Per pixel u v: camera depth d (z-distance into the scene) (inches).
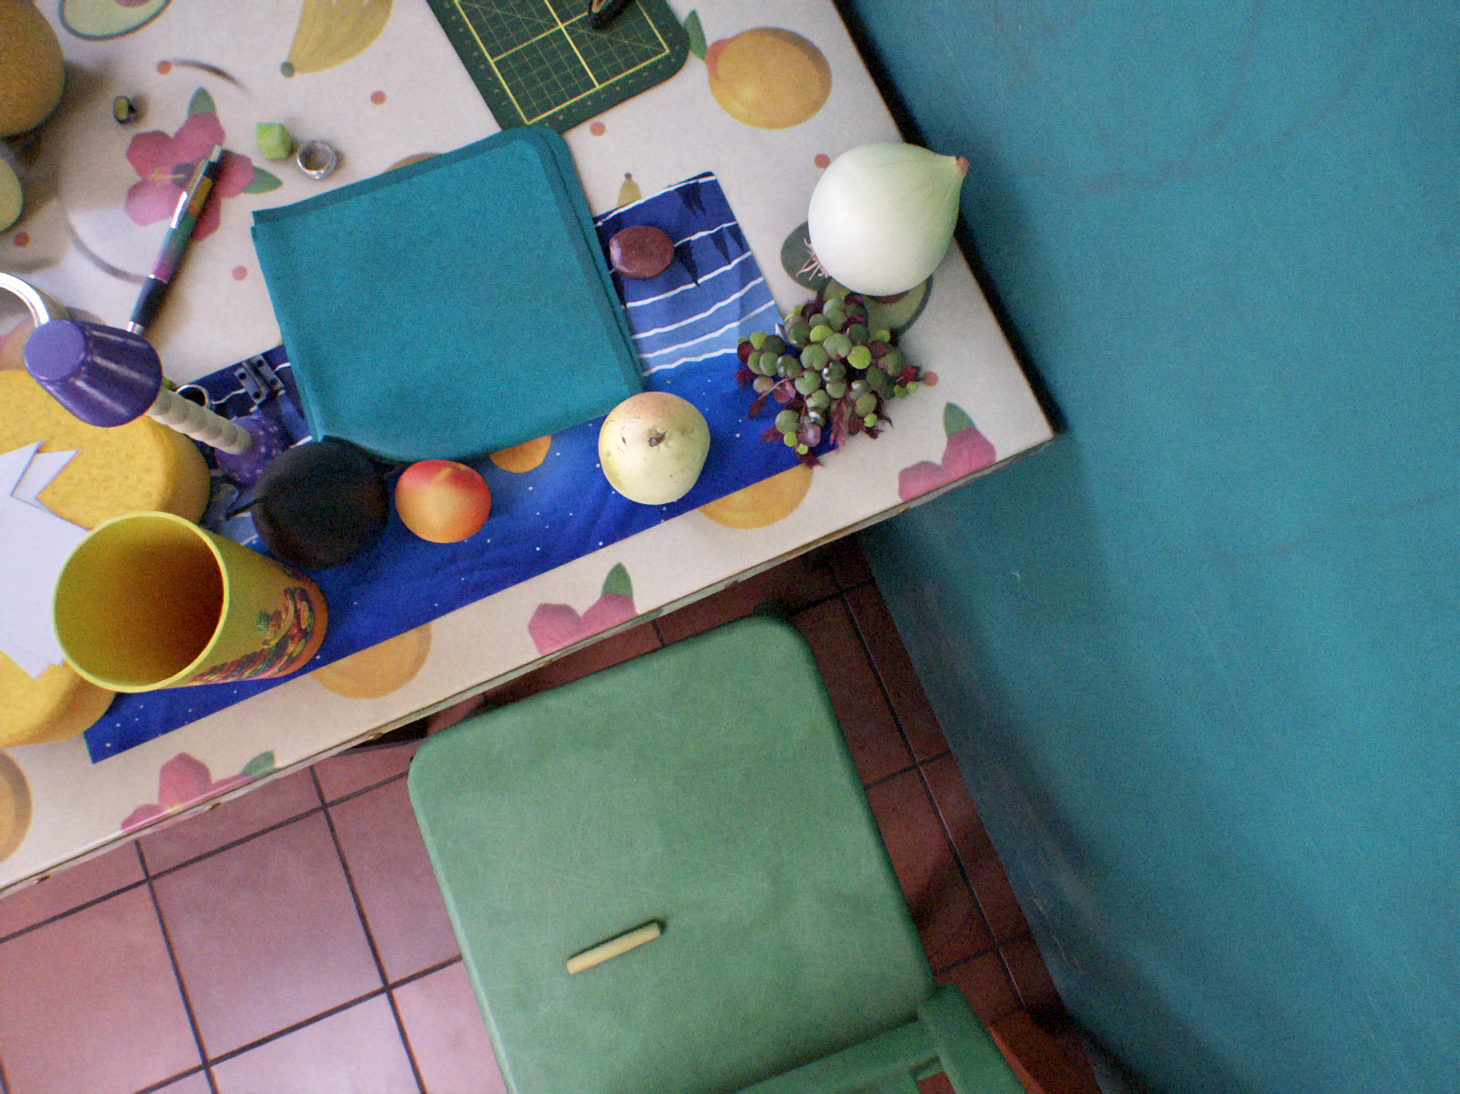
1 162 21.88
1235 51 12.84
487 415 21.60
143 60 23.41
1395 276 11.83
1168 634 21.38
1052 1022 47.23
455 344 21.91
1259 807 20.48
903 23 21.89
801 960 31.84
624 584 21.20
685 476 20.06
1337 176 12.06
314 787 49.49
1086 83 16.25
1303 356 13.90
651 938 31.62
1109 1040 41.26
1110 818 29.93
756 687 33.26
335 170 22.87
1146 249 16.51
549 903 32.23
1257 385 15.14
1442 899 15.77
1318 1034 22.03
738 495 21.48
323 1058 47.42
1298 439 14.72
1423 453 12.50
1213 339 15.74
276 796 49.45
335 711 20.85
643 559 21.28
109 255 22.61
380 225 22.44
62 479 19.65
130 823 20.54
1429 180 10.87
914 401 21.77
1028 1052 42.75
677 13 23.40
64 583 16.43
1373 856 17.17
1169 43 13.97
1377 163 11.43
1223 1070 29.06
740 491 21.50
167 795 20.62
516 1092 31.35
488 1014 31.77
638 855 32.44
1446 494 12.41
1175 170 14.97
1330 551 15.03
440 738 33.23
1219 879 23.90
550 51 23.18
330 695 20.91
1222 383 15.97
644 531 21.38
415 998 47.81
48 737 19.40
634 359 21.81
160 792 20.63
